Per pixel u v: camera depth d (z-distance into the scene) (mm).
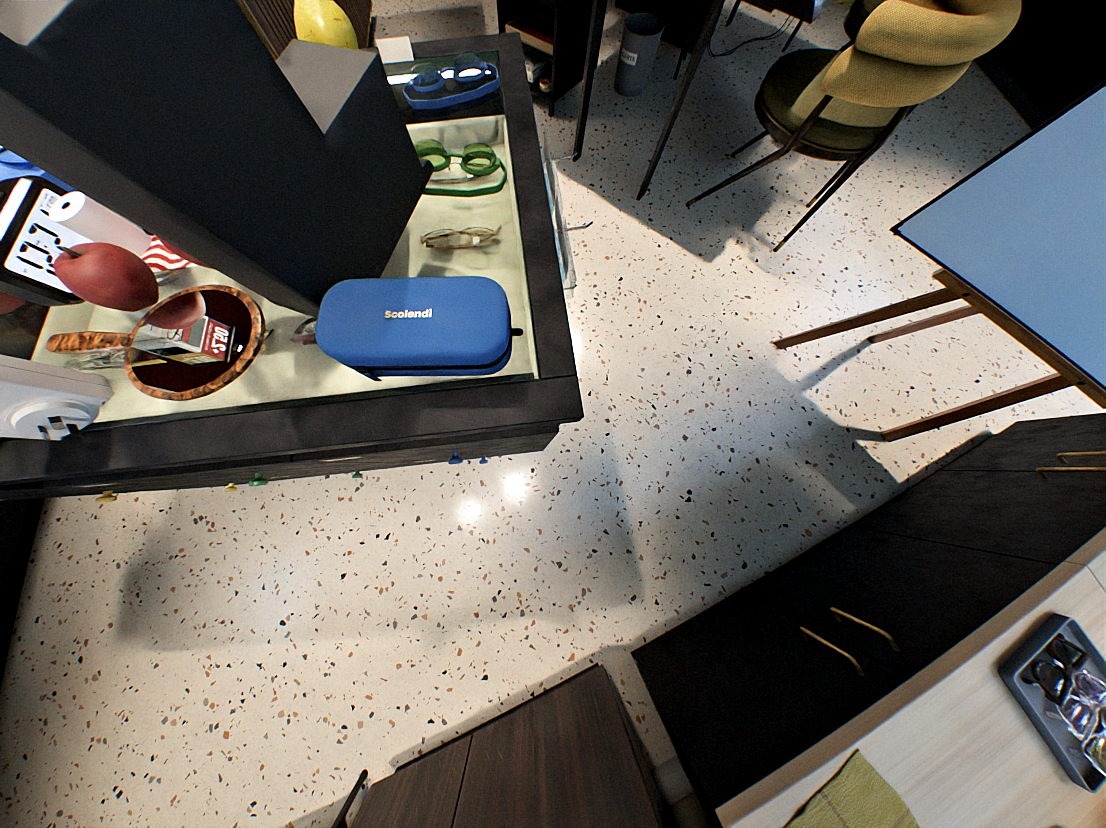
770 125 1013
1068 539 574
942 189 1445
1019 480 783
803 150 989
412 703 913
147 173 126
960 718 451
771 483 1076
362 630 969
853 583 744
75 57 97
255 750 881
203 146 141
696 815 720
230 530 1057
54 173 144
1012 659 466
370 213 261
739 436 1123
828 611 704
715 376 1189
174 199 137
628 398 1169
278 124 169
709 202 1428
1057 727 439
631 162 1504
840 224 1386
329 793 852
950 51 669
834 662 588
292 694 922
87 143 107
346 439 261
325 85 208
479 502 1073
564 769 610
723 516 1048
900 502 944
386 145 252
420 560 1025
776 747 500
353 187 234
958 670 470
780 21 1840
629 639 953
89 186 146
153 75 117
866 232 1373
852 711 496
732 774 492
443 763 757
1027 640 476
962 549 681
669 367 1201
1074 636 473
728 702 612
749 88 1656
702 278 1312
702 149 1525
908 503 922
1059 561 546
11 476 256
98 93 105
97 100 105
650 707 902
